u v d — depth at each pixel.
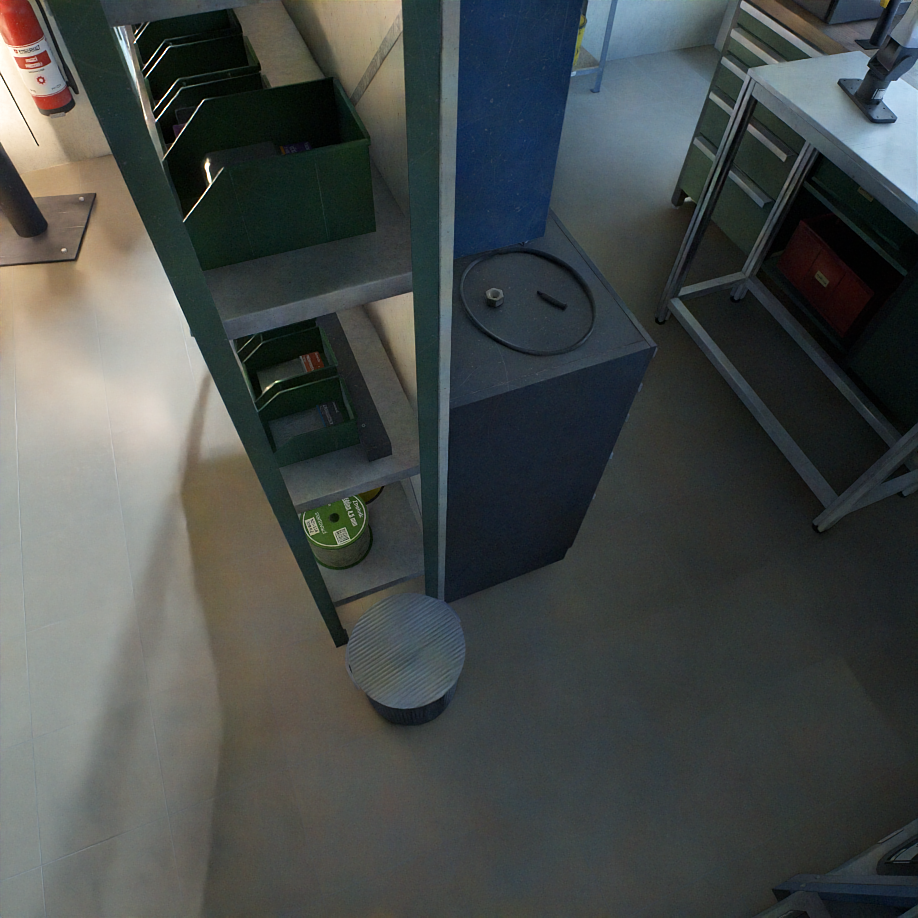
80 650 1.708
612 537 1.937
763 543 1.938
